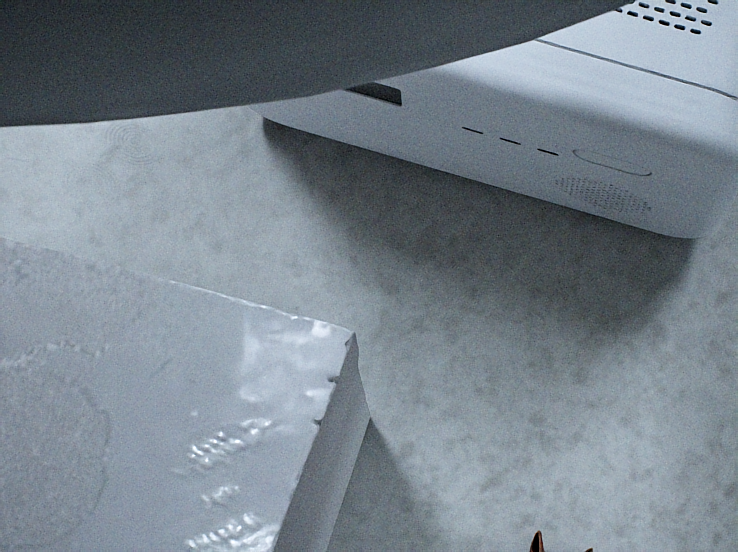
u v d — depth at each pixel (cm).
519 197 52.4
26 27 9.6
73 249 52.5
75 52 10.0
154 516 40.2
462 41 12.3
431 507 50.9
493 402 51.4
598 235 52.1
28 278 42.7
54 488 41.0
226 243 52.4
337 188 52.6
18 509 41.1
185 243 52.4
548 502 50.9
